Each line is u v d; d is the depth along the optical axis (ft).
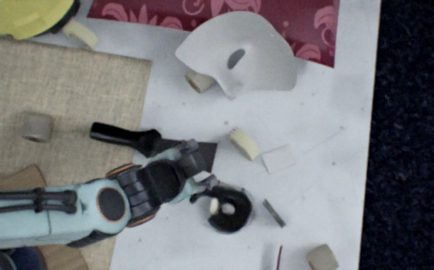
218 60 3.357
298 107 3.469
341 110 3.472
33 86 3.448
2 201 1.584
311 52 3.338
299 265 3.269
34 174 3.282
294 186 3.365
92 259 3.240
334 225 3.323
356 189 3.371
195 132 3.419
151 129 3.363
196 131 3.420
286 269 3.262
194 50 3.303
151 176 1.977
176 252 3.266
